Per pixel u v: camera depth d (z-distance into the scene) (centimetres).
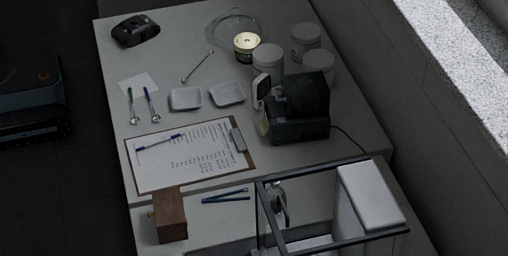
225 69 232.9
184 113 218.6
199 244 183.4
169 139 209.6
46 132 341.5
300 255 141.8
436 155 183.6
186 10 257.1
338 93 222.7
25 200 317.2
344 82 226.3
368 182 153.4
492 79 139.7
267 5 257.6
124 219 307.6
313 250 142.1
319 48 231.1
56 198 317.3
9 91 332.3
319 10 255.3
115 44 244.3
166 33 247.8
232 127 212.9
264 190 153.6
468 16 154.5
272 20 251.1
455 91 139.2
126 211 310.7
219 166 201.8
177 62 236.3
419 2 158.8
